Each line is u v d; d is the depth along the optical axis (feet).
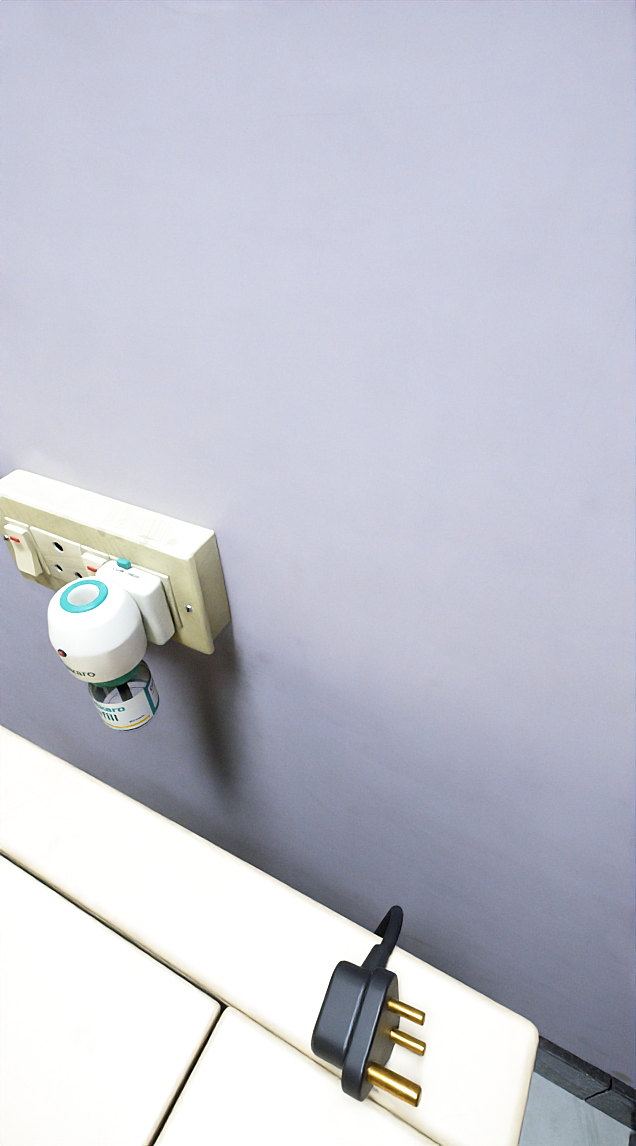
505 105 0.539
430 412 0.768
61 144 0.779
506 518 0.813
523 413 0.710
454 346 0.699
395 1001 0.803
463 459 0.788
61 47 0.699
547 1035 2.028
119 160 0.754
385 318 0.718
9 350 1.097
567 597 0.848
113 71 0.688
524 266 0.613
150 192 0.761
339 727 1.388
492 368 0.694
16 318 1.033
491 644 0.979
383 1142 0.781
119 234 0.824
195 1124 0.801
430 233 0.635
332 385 0.813
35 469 1.313
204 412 0.959
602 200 0.549
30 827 1.117
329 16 0.560
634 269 0.570
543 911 1.478
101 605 1.025
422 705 1.177
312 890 2.260
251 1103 0.815
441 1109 0.803
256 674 1.418
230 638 1.370
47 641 1.943
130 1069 0.849
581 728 1.003
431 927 1.911
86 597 1.077
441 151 0.585
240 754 1.768
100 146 0.754
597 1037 1.826
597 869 1.247
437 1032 0.865
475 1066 0.835
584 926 1.427
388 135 0.597
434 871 1.635
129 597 1.085
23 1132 0.804
